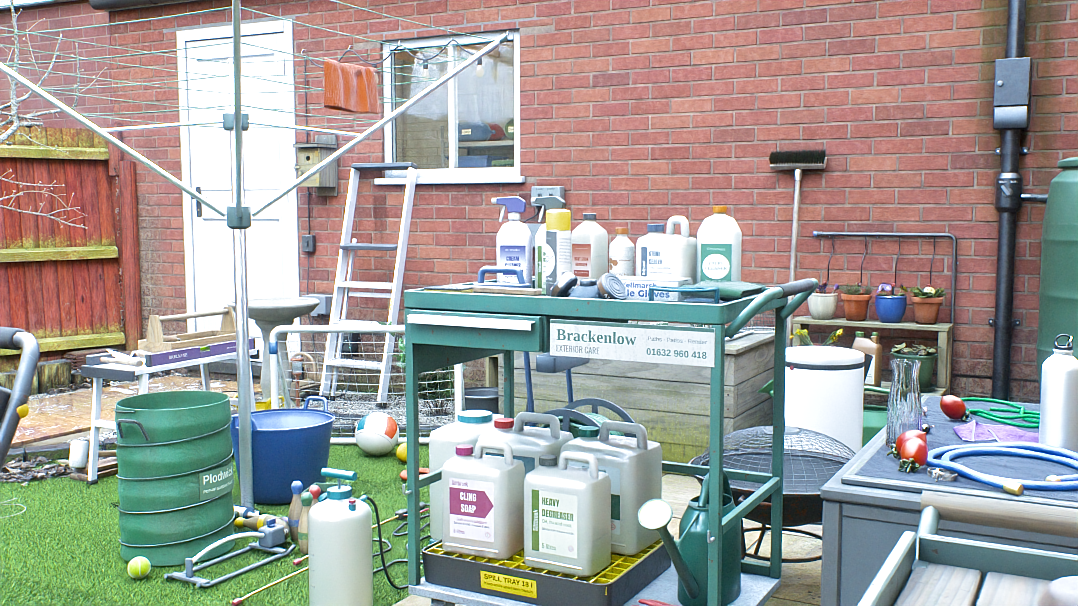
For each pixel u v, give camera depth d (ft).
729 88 16.392
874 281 15.609
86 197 22.648
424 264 19.392
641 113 17.116
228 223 12.359
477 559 8.982
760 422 15.263
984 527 6.766
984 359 14.999
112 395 19.654
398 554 11.430
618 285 8.145
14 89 19.903
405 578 10.713
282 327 14.972
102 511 13.013
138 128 12.032
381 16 19.362
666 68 16.859
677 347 7.662
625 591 8.553
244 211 12.345
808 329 15.926
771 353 15.605
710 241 8.893
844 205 15.729
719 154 16.558
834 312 15.503
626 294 8.152
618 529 8.985
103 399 19.234
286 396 15.765
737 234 8.830
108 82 23.110
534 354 15.508
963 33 14.751
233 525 12.428
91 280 22.692
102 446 15.872
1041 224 14.496
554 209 9.192
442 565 8.958
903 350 14.260
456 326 8.489
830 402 12.269
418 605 9.878
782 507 9.150
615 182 17.440
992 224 14.786
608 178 17.496
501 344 8.303
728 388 14.137
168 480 10.882
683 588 8.523
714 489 7.630
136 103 22.552
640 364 14.716
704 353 7.568
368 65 19.593
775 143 16.128
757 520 9.869
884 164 15.398
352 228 20.108
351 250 19.627
